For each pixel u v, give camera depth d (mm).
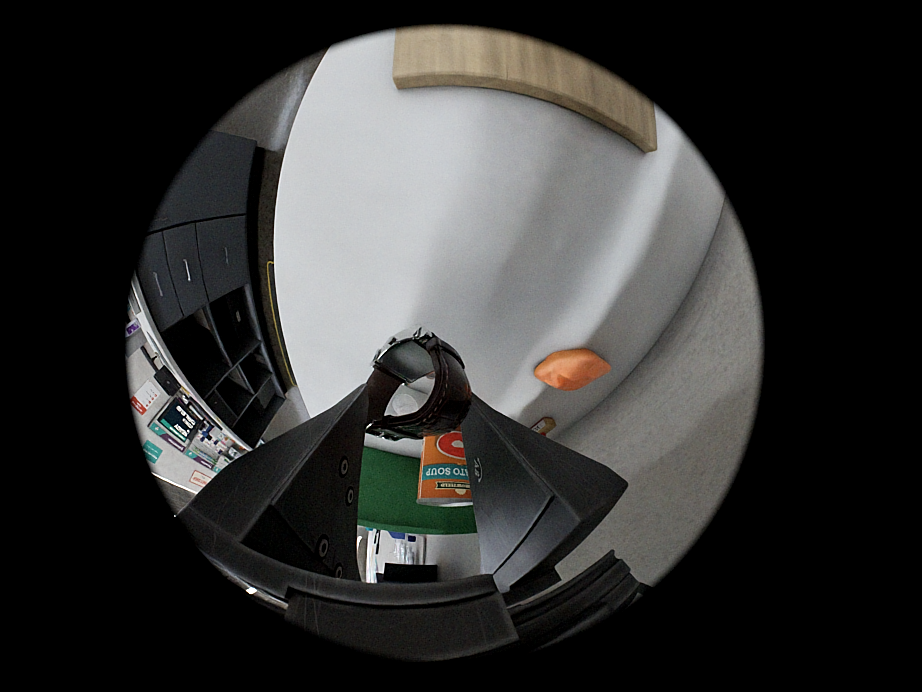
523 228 104
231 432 751
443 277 128
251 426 1181
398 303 140
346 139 63
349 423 58
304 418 2147
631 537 76
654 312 131
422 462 199
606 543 100
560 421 257
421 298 138
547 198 89
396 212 99
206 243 356
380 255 117
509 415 235
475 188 90
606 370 162
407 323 151
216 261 473
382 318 148
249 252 746
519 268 121
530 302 137
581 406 234
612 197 76
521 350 167
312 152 63
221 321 851
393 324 151
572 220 95
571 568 112
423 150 74
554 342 160
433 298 138
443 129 64
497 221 102
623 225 87
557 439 301
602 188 74
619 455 166
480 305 140
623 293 123
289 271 118
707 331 78
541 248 111
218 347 688
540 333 155
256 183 501
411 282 130
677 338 125
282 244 103
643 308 130
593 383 201
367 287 131
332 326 152
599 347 163
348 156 71
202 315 525
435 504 186
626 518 101
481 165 80
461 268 123
